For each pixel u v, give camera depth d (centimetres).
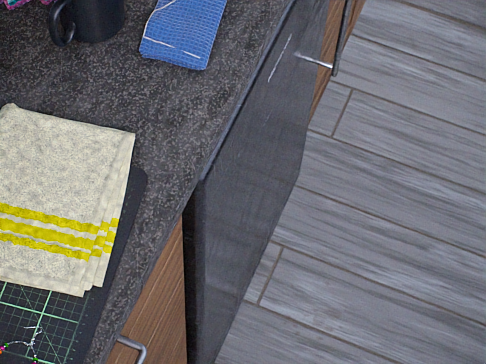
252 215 169.3
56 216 109.0
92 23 119.7
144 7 126.3
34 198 110.1
